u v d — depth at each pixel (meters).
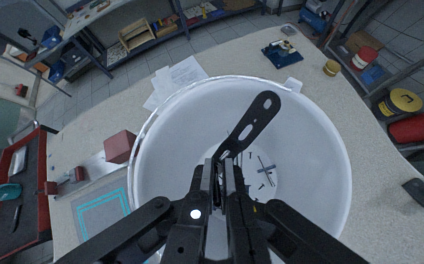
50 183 0.482
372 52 0.992
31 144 0.662
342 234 0.352
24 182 0.585
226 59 0.603
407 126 0.942
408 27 0.967
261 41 0.614
